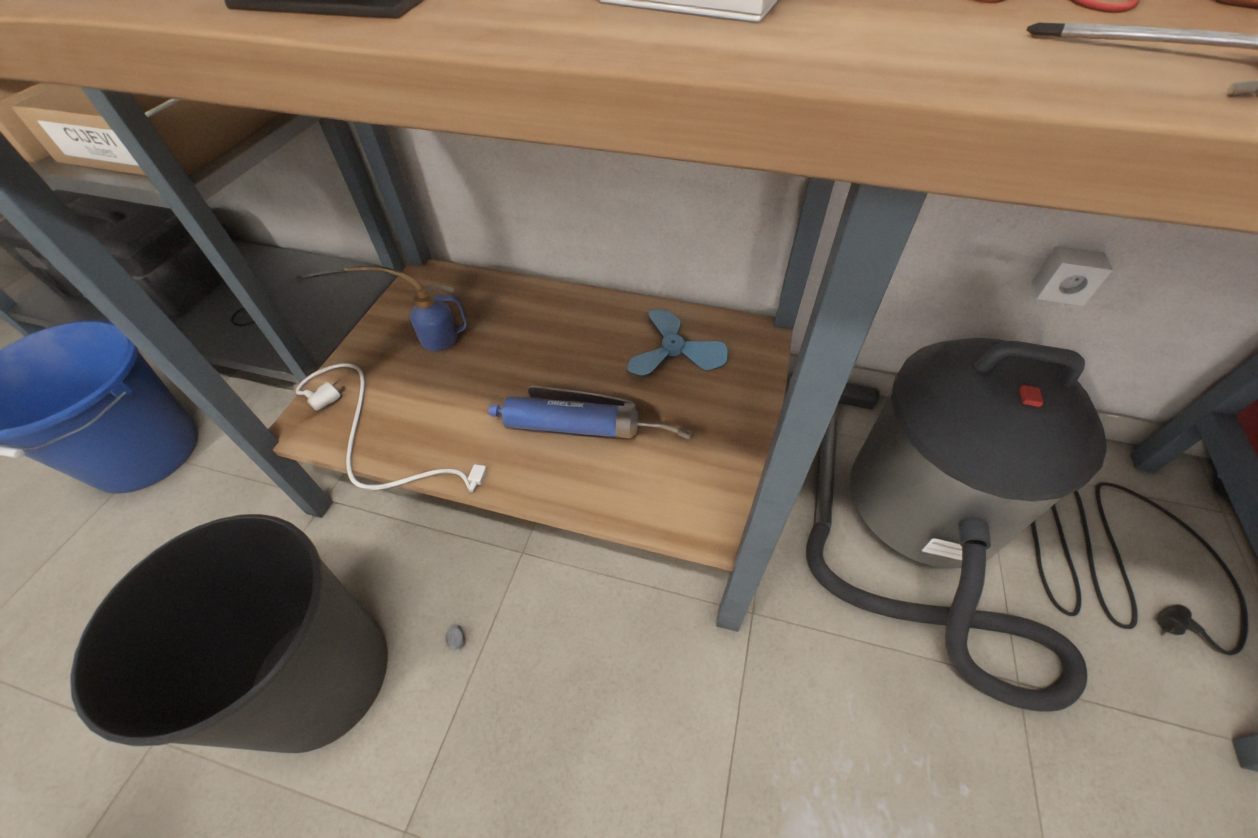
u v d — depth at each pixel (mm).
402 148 1143
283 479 997
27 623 990
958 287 1049
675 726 878
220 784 835
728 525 860
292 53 294
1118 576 1025
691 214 1084
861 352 1233
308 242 1441
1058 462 763
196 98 333
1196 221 241
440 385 1047
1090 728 872
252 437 911
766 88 248
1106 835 788
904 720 880
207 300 1332
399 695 909
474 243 1292
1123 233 899
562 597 1011
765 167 274
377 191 1248
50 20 319
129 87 341
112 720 633
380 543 1080
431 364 1082
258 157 954
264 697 648
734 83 250
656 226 1127
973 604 825
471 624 981
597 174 1072
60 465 1041
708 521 864
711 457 939
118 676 689
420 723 884
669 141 277
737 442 958
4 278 1620
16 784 836
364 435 975
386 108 304
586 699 904
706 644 957
